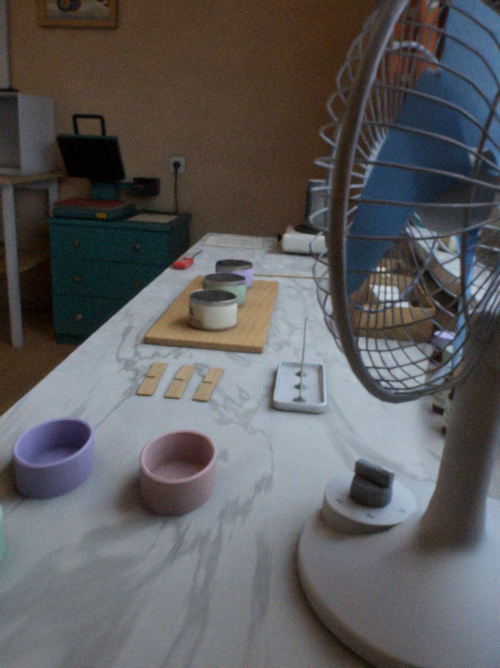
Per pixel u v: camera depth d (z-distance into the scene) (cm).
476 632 33.8
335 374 77.0
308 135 310.4
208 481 48.2
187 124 314.7
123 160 324.0
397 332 91.4
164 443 52.9
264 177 319.5
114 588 38.7
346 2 288.4
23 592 37.8
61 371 72.7
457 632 33.8
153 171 324.3
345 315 28.2
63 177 330.3
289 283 123.7
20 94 276.9
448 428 37.9
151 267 286.9
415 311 90.1
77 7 299.7
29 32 307.4
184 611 37.2
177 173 323.4
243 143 314.9
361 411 66.9
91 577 39.5
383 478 42.7
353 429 62.6
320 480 52.8
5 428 58.2
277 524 46.4
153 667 33.0
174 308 97.2
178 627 35.9
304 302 110.0
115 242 284.8
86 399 65.6
